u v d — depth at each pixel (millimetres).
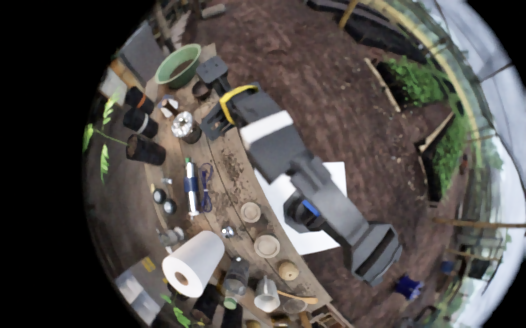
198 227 372
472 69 1471
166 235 252
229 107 172
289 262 437
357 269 176
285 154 149
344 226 170
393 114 1619
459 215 2385
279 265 450
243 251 416
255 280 412
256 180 461
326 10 1581
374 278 172
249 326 316
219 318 689
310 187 161
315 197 164
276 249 410
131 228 481
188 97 385
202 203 370
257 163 138
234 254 404
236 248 410
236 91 160
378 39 1696
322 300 482
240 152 451
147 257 484
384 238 193
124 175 507
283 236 469
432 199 1754
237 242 414
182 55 311
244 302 376
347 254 174
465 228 2553
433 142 1992
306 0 1352
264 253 401
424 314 2134
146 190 655
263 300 356
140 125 212
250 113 146
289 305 433
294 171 152
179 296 166
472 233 3168
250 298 389
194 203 343
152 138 316
